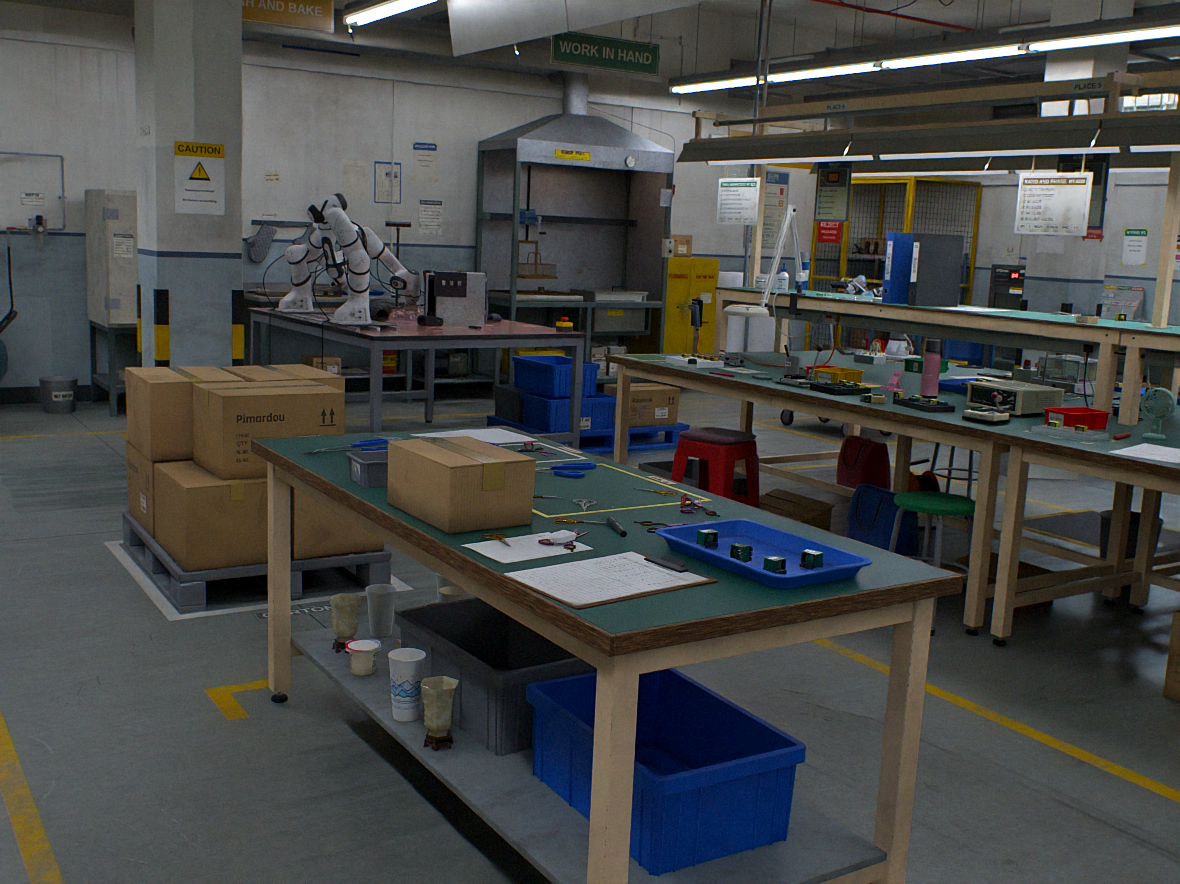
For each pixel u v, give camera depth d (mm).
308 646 3335
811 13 10837
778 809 2346
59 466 6408
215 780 2919
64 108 8233
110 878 2463
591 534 2442
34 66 8088
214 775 2945
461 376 9800
